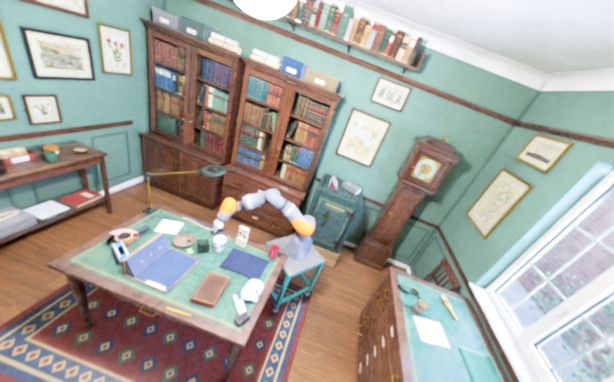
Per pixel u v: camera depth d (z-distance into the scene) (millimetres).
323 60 2561
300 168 2821
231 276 1633
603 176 1568
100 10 2087
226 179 2931
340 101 2714
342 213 2711
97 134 2477
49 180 2221
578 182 1613
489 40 1918
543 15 1309
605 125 1588
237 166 2972
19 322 1591
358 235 3501
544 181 1874
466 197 2824
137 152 3045
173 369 1651
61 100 2070
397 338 1524
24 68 1778
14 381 1365
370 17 2295
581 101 1835
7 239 1831
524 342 1628
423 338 1578
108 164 2726
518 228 1937
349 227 2773
